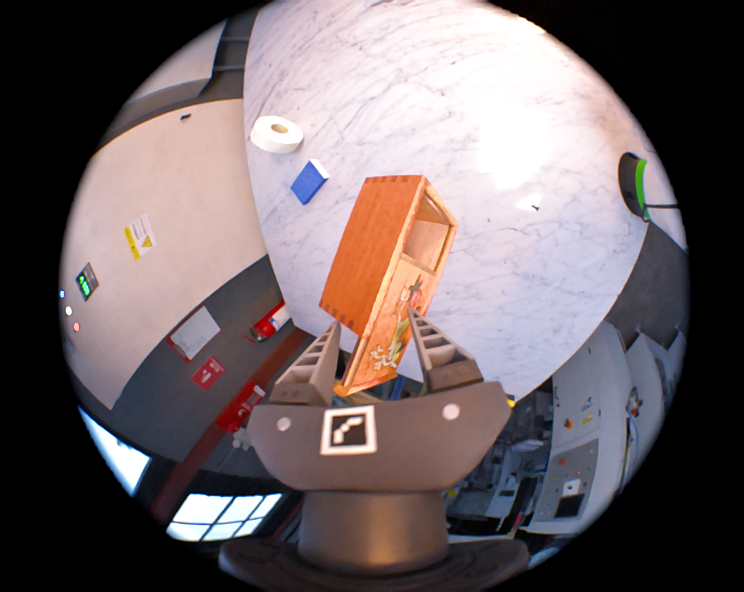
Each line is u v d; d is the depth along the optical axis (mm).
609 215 171
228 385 1084
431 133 296
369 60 204
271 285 1325
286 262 789
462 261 447
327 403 100
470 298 497
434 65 177
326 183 478
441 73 187
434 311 584
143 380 444
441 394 64
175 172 320
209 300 877
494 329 514
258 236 793
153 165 220
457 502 1747
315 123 366
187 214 441
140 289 324
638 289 481
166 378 606
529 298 404
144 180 215
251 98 336
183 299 516
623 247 172
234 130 441
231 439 1091
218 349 985
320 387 98
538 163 226
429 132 296
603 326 732
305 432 58
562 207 246
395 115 295
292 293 923
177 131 230
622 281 204
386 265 125
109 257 169
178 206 393
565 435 647
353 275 143
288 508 2246
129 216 212
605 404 418
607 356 567
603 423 353
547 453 908
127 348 266
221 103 307
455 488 2013
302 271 772
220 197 544
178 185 357
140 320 332
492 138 246
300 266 758
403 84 235
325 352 118
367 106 299
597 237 219
